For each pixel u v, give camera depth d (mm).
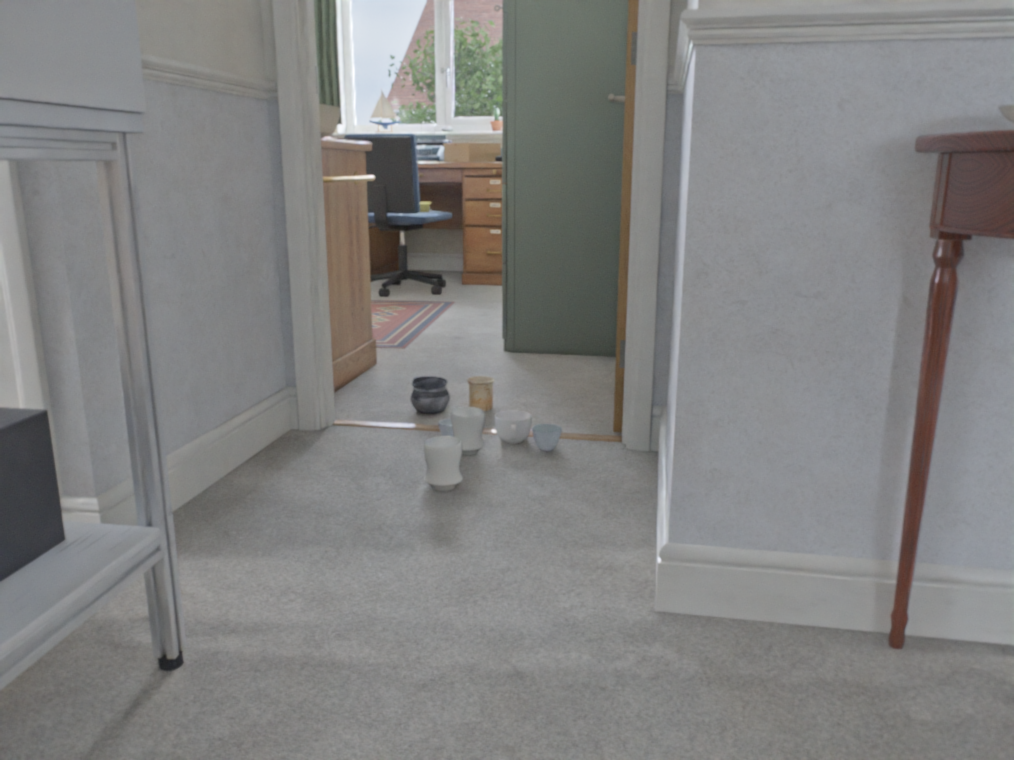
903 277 1207
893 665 1243
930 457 1204
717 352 1283
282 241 2242
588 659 1258
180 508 1813
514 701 1159
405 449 2193
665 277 2079
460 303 4539
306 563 1562
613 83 3019
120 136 1044
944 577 1288
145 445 1140
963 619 1299
